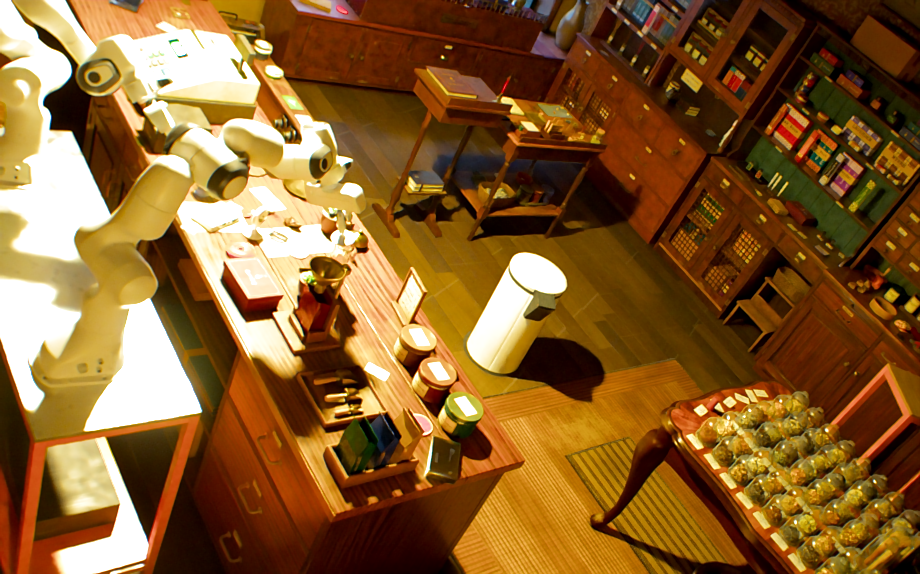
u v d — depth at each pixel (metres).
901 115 5.171
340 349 2.612
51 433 1.931
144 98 2.275
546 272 4.151
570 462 4.117
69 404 2.008
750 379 5.563
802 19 5.355
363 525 2.349
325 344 2.571
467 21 6.014
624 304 5.503
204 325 2.759
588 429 4.375
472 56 6.272
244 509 2.610
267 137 2.043
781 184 5.910
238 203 2.899
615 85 6.484
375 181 5.171
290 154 2.303
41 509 2.403
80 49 2.270
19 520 2.435
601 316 5.260
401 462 2.336
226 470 2.678
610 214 6.397
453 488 2.523
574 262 5.597
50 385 2.014
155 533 2.464
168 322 2.971
